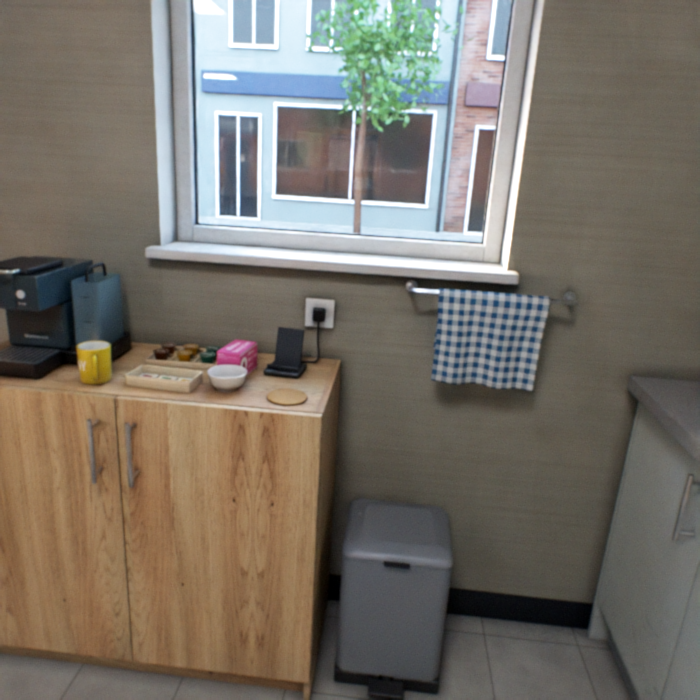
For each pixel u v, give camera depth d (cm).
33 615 163.5
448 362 163.4
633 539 165.7
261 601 154.5
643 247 160.1
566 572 192.5
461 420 180.2
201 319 178.7
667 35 144.8
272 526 147.2
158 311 179.2
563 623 197.9
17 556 157.9
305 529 146.6
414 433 183.0
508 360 161.9
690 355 167.6
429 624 162.6
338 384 174.6
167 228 176.7
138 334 182.1
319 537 155.2
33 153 168.6
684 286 162.1
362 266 164.1
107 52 158.6
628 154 153.6
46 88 162.9
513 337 160.1
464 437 181.8
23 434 146.3
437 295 160.5
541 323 158.6
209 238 183.7
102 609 160.4
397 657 167.1
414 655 166.3
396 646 165.9
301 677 160.8
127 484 147.7
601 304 165.8
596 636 192.9
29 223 174.9
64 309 155.3
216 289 175.4
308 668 159.6
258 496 145.1
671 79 147.6
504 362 161.8
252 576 152.4
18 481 150.6
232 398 144.1
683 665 134.2
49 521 153.4
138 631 161.5
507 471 183.8
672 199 155.8
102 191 169.9
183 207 181.6
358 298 172.0
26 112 165.4
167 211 175.7
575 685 175.5
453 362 163.0
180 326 180.0
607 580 181.7
